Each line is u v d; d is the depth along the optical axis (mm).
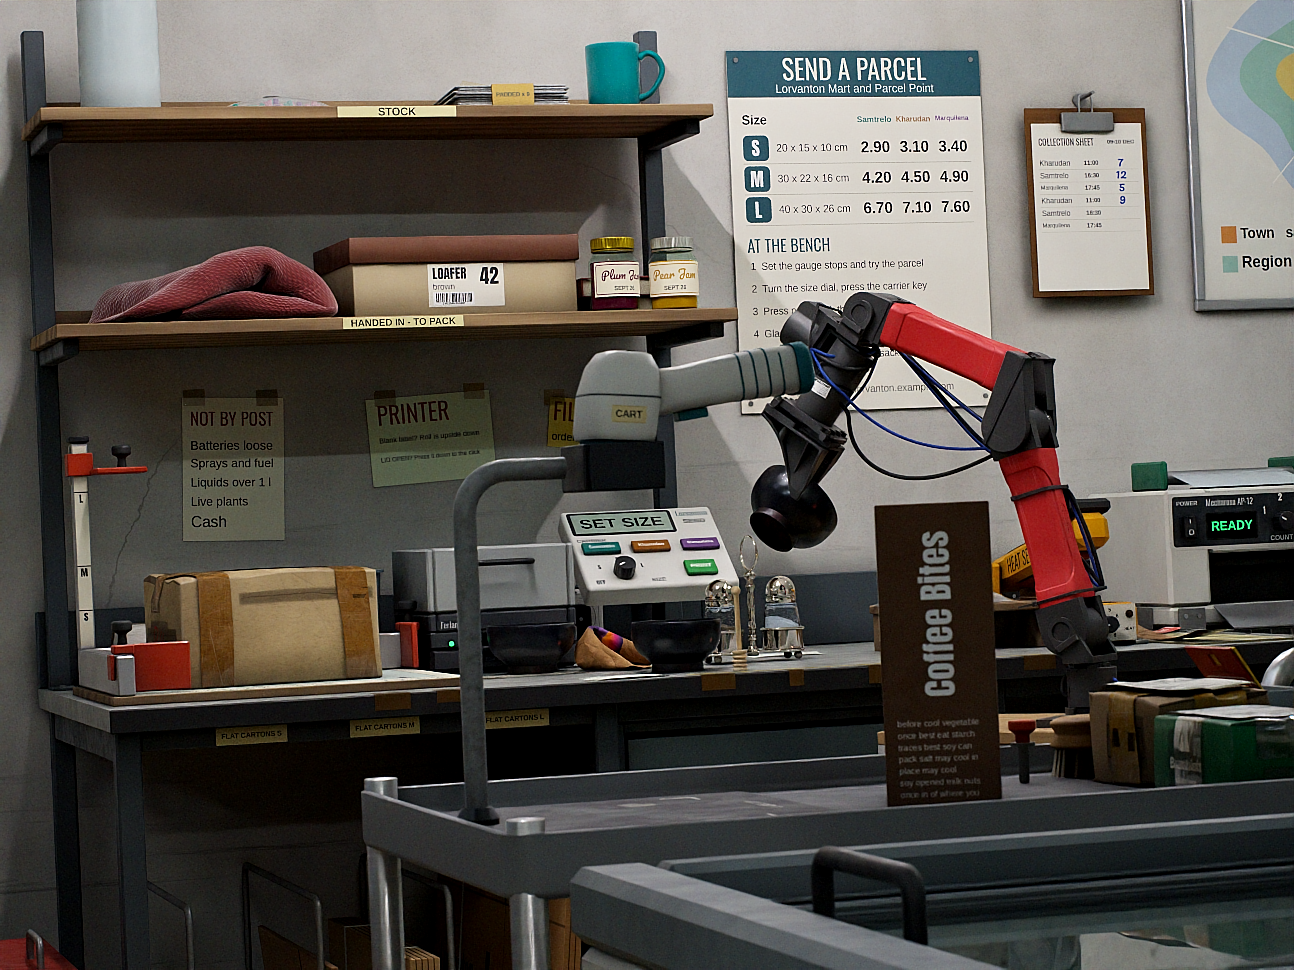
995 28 5280
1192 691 2456
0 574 4808
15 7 4832
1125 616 4629
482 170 5030
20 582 4816
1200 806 2197
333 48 4968
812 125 5182
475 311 4706
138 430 4870
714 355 5132
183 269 4627
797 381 2339
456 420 5009
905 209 5224
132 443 4867
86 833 4836
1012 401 4150
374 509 4971
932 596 2271
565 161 5069
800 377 2338
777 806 2319
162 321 4609
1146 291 5319
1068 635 4121
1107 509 4681
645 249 5042
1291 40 5423
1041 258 5266
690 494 5115
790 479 4330
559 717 4291
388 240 4664
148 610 4401
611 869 1947
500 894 2085
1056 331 5299
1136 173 5321
